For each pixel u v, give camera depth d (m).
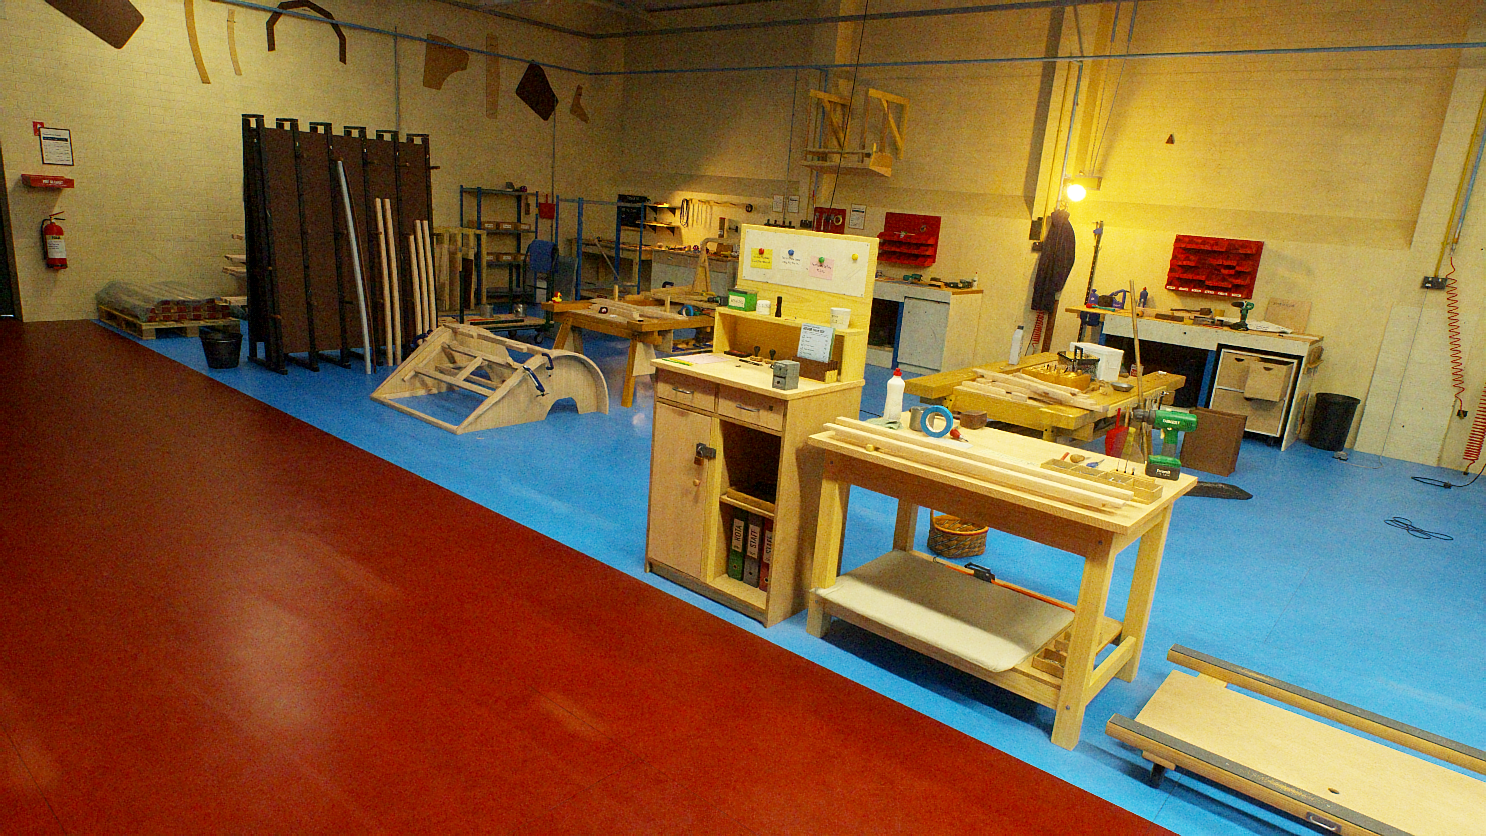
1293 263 7.566
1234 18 7.841
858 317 3.577
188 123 8.788
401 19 10.159
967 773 2.690
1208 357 7.444
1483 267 6.777
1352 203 7.487
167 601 3.317
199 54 8.721
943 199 9.729
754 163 11.472
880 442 3.120
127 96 8.362
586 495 4.823
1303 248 7.504
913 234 9.775
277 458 5.004
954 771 2.695
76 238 8.307
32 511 4.018
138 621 3.161
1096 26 8.302
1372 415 7.328
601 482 5.055
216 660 2.958
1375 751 2.746
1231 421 6.224
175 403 5.924
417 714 2.755
